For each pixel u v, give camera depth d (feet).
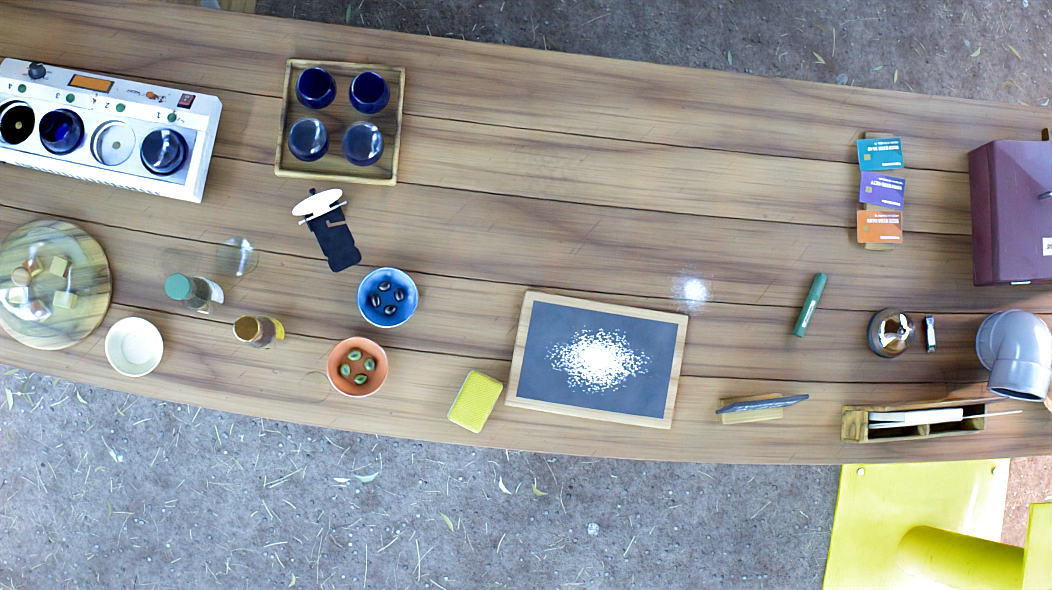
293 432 7.360
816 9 8.717
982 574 5.591
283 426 7.376
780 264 4.947
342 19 8.598
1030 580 4.593
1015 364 4.319
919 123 5.229
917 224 5.022
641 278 4.920
